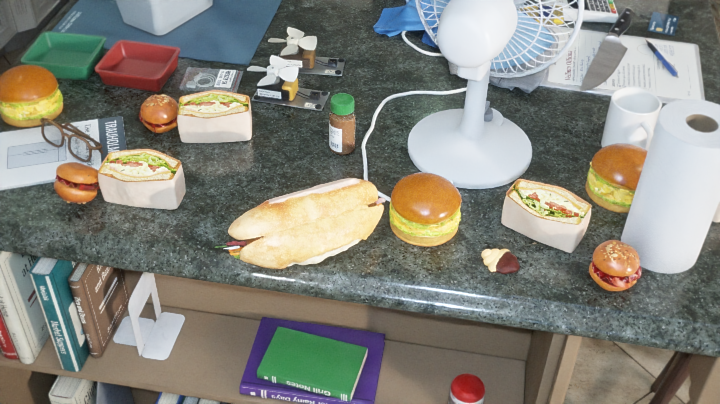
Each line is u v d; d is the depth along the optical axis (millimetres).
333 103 1369
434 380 1596
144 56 1632
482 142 1405
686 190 1136
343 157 1428
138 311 1584
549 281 1222
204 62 1641
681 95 1577
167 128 1455
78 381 1725
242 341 1657
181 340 1656
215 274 1246
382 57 1667
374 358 1597
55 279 1448
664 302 1196
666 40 1729
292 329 1646
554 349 1295
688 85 1603
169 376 1592
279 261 1186
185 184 1367
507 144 1419
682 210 1158
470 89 1354
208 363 1616
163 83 1569
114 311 1656
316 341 1597
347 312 1637
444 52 1219
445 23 1194
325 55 1669
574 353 1262
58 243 1278
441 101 1558
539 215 1237
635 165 1306
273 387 1543
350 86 1589
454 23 1184
